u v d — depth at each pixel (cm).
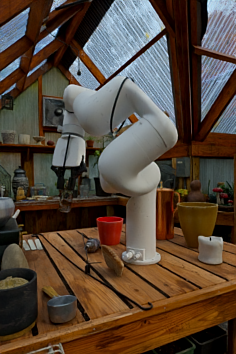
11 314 40.2
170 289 57.6
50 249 89.0
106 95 48.7
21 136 280.2
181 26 161.3
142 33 201.7
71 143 77.6
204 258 73.9
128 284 60.5
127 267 71.5
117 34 219.2
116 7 199.3
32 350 40.0
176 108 240.3
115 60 249.0
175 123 259.3
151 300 52.8
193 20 168.0
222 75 217.2
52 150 306.2
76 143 77.1
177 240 99.6
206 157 262.4
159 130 44.9
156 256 77.6
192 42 179.6
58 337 41.8
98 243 87.1
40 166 310.6
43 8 147.4
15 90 294.6
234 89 214.5
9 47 180.7
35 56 246.7
